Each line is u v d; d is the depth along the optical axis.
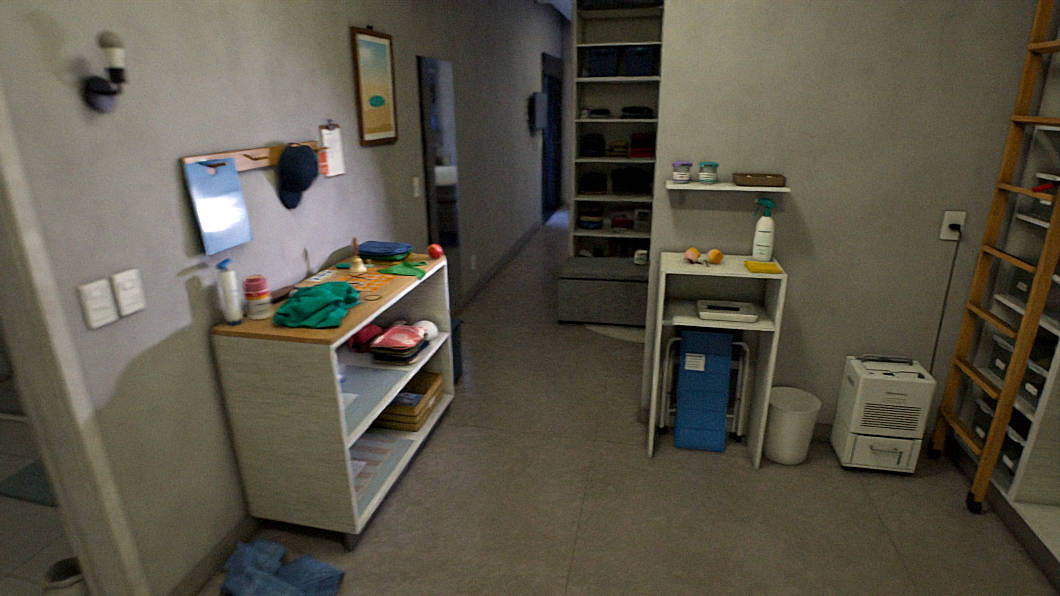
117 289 1.576
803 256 2.524
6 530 2.218
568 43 8.460
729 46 2.321
